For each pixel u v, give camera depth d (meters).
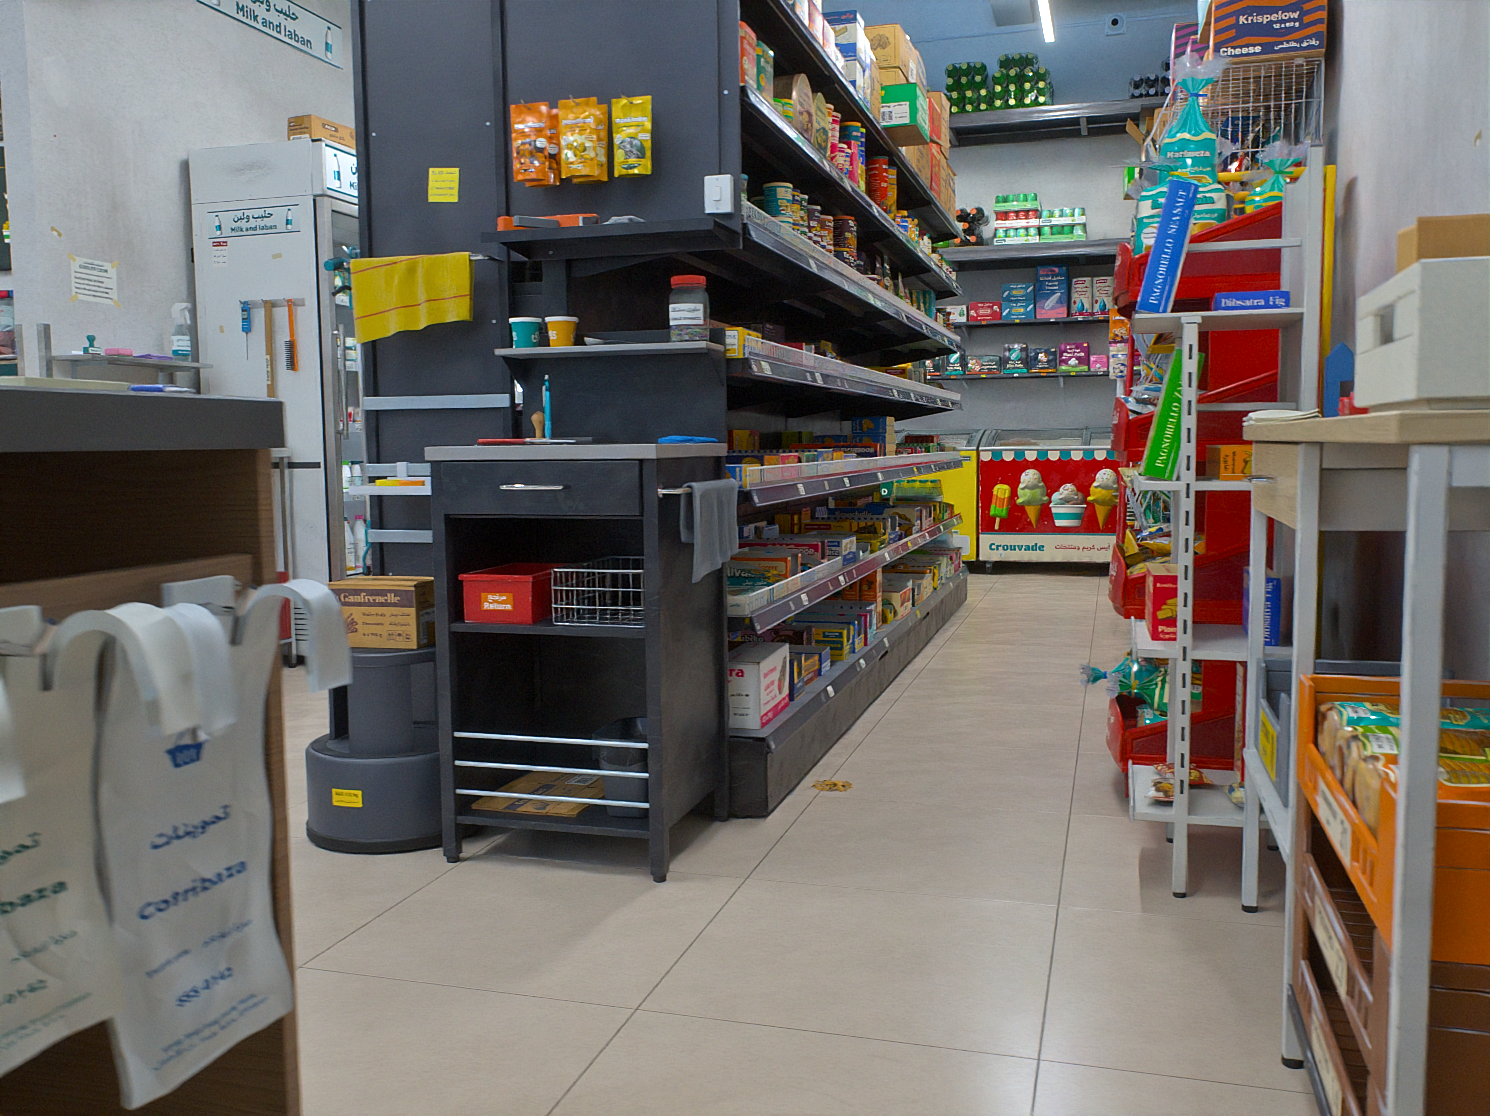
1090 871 2.513
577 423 2.900
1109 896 2.375
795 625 3.884
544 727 2.990
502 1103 1.655
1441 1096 1.089
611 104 2.815
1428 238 1.272
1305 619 1.664
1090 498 7.790
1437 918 1.078
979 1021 1.871
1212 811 2.366
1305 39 3.898
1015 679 4.529
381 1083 1.710
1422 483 1.012
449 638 2.564
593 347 2.733
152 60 4.808
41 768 0.756
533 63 2.859
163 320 4.883
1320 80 4.313
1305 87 4.283
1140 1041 1.803
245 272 4.911
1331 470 1.663
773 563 3.261
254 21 5.363
